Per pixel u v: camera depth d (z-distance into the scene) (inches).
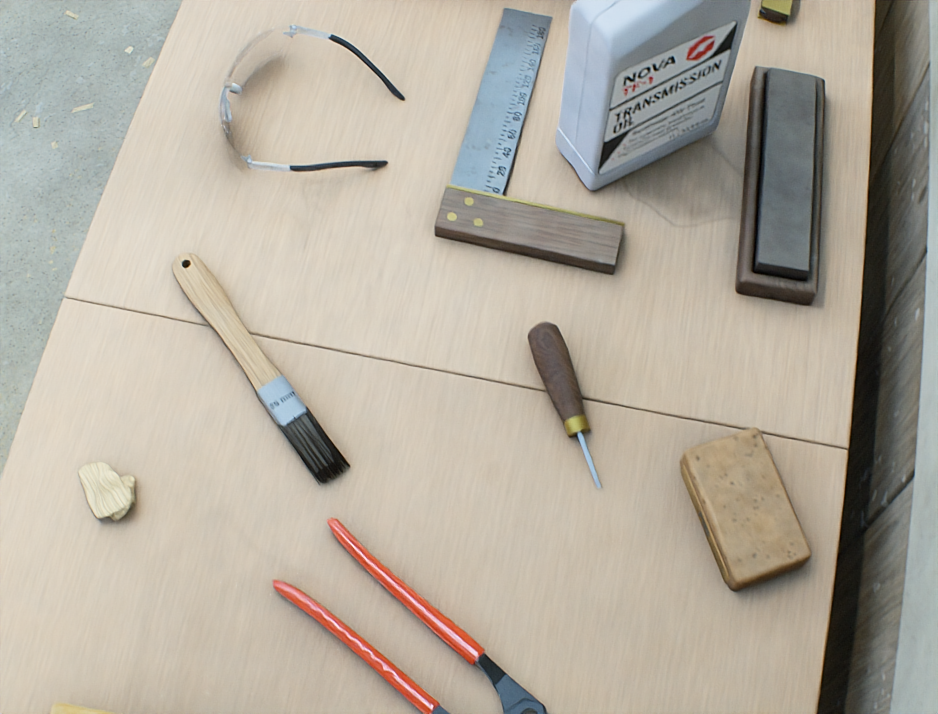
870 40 46.72
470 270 42.21
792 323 41.64
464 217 42.27
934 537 31.37
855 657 39.48
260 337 41.11
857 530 42.99
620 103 39.24
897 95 48.53
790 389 40.67
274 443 39.62
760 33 46.65
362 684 36.60
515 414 40.16
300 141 44.21
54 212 82.14
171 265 42.13
